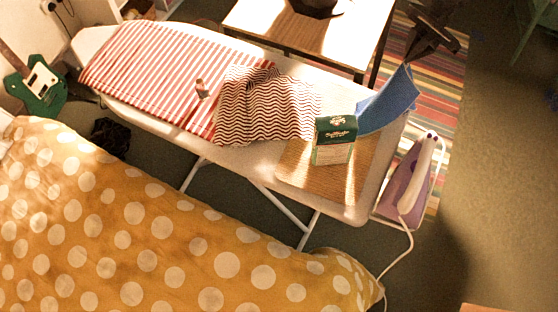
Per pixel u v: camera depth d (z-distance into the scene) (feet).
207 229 4.217
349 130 2.766
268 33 3.927
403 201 2.798
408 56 2.705
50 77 6.357
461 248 5.687
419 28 2.638
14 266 4.140
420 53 2.698
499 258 5.551
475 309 4.267
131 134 6.875
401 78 2.839
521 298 5.223
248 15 4.056
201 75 3.744
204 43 3.918
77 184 4.529
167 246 4.161
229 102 3.529
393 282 5.558
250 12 4.074
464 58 7.238
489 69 7.126
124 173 4.592
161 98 3.658
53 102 6.568
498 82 6.984
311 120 3.445
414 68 7.162
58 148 4.764
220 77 3.720
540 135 6.436
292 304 3.809
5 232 4.338
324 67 7.246
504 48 7.361
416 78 7.060
